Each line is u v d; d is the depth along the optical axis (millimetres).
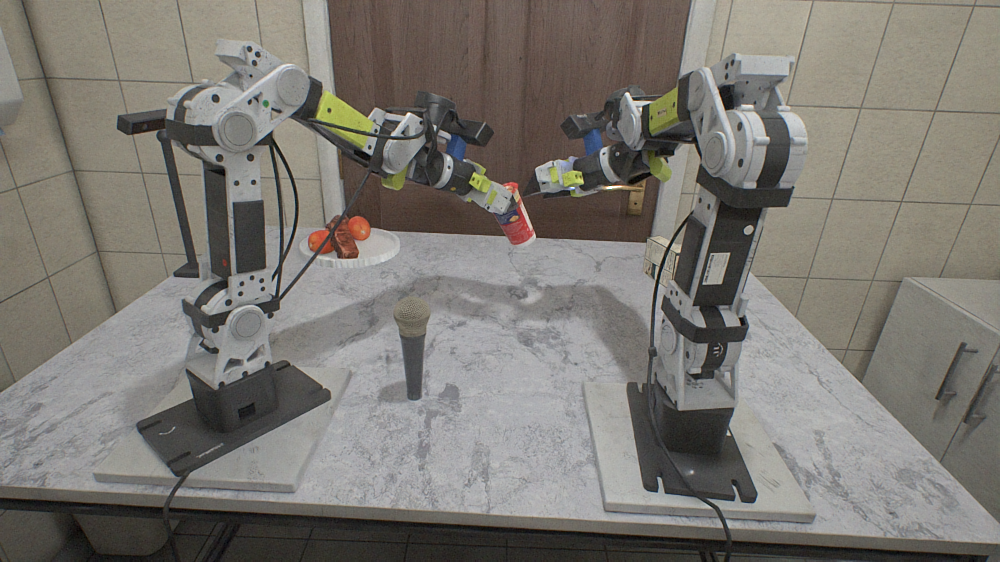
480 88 1456
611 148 852
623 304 1105
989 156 1496
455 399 798
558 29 1384
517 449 706
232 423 677
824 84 1424
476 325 1004
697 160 1515
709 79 557
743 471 648
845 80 1419
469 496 631
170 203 1597
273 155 641
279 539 1624
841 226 1590
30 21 1393
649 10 1358
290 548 1597
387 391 810
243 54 573
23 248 1404
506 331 987
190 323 657
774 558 1622
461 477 658
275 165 645
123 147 1528
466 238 1432
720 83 547
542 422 757
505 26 1380
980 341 1313
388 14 1378
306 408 733
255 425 693
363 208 1595
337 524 642
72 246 1567
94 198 1594
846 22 1360
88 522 1490
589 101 1458
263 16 1378
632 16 1373
